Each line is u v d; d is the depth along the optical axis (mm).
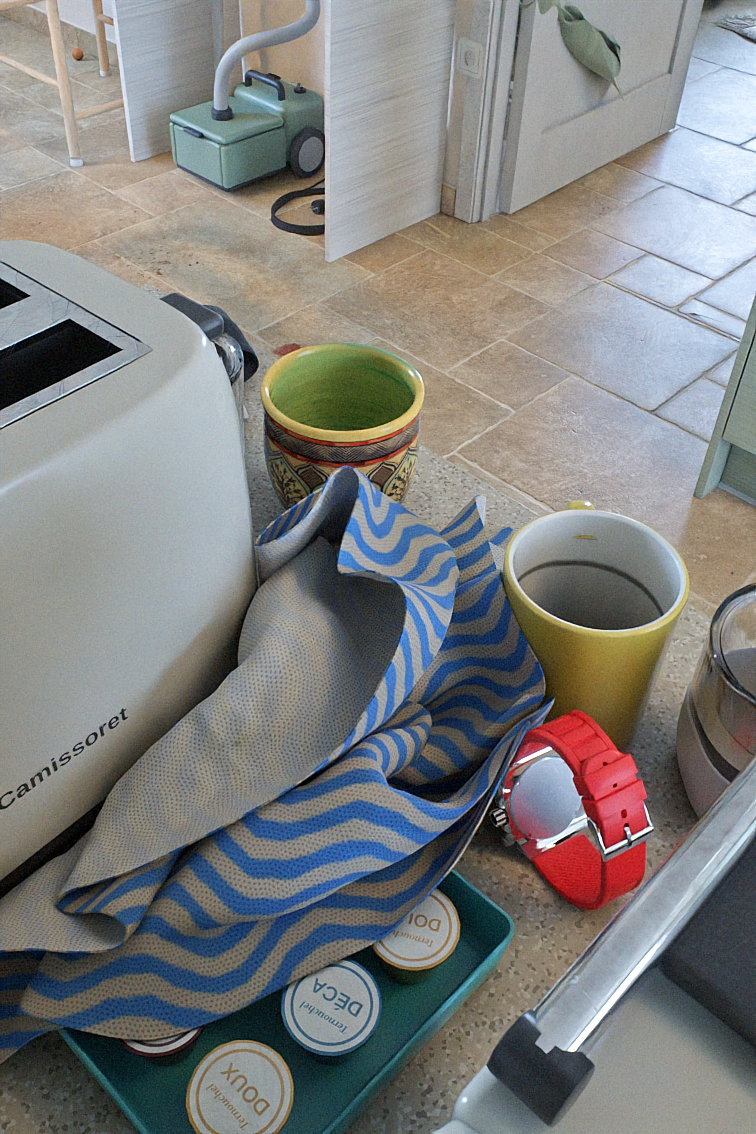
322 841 398
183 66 3095
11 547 347
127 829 425
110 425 363
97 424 361
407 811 398
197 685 467
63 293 422
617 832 413
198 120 2915
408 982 421
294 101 2968
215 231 2842
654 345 2504
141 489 382
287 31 2763
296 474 576
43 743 403
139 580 403
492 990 428
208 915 390
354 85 2492
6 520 342
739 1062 189
